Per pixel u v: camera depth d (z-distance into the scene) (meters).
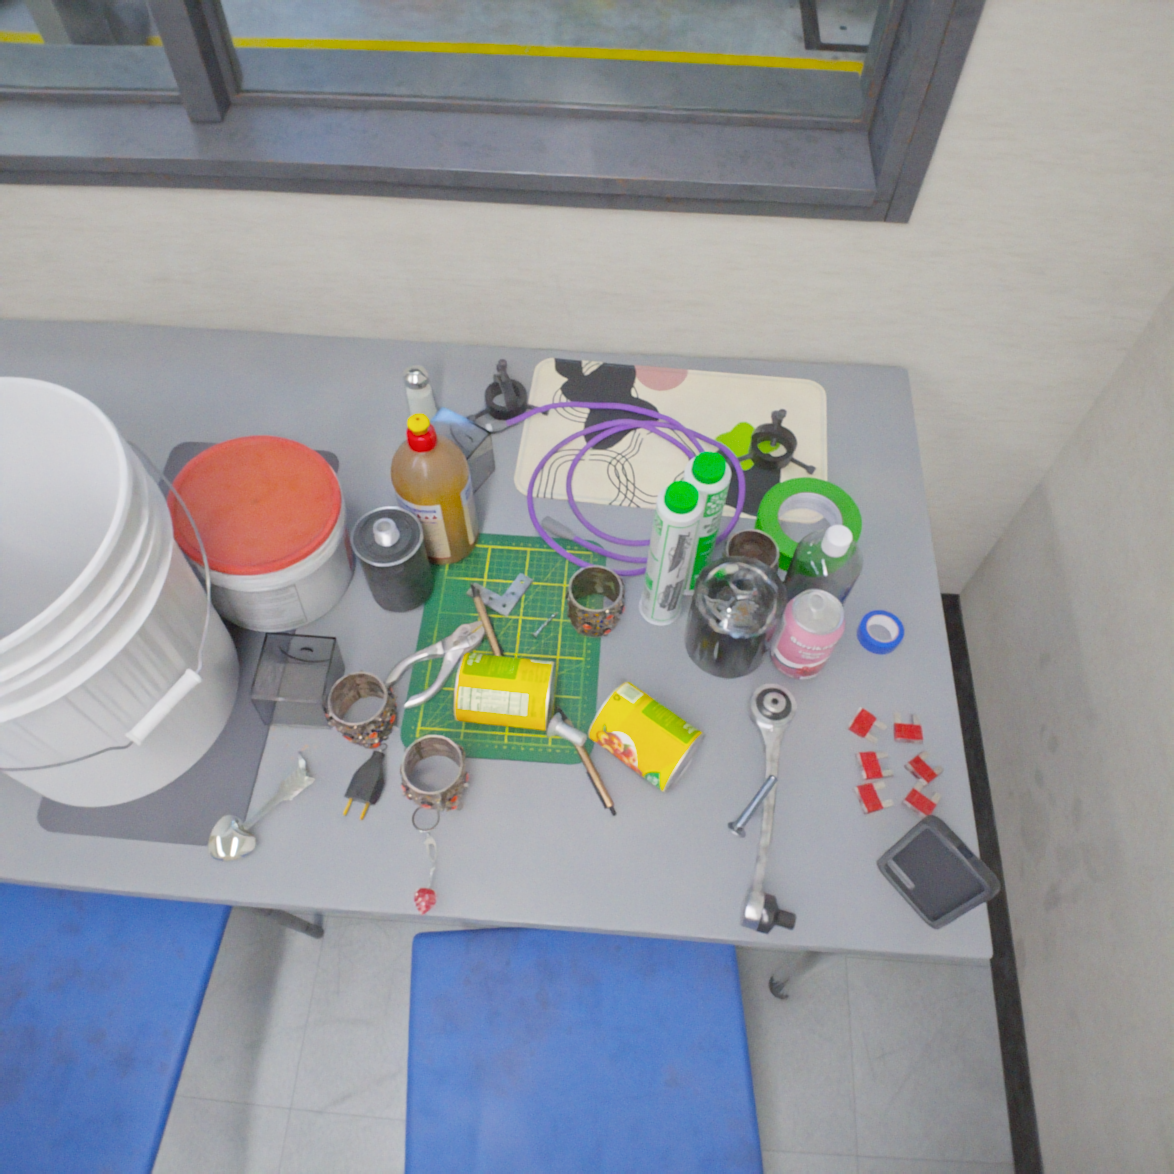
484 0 3.216
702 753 1.032
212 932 1.199
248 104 1.175
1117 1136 1.188
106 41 2.449
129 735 0.872
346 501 1.207
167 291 1.338
